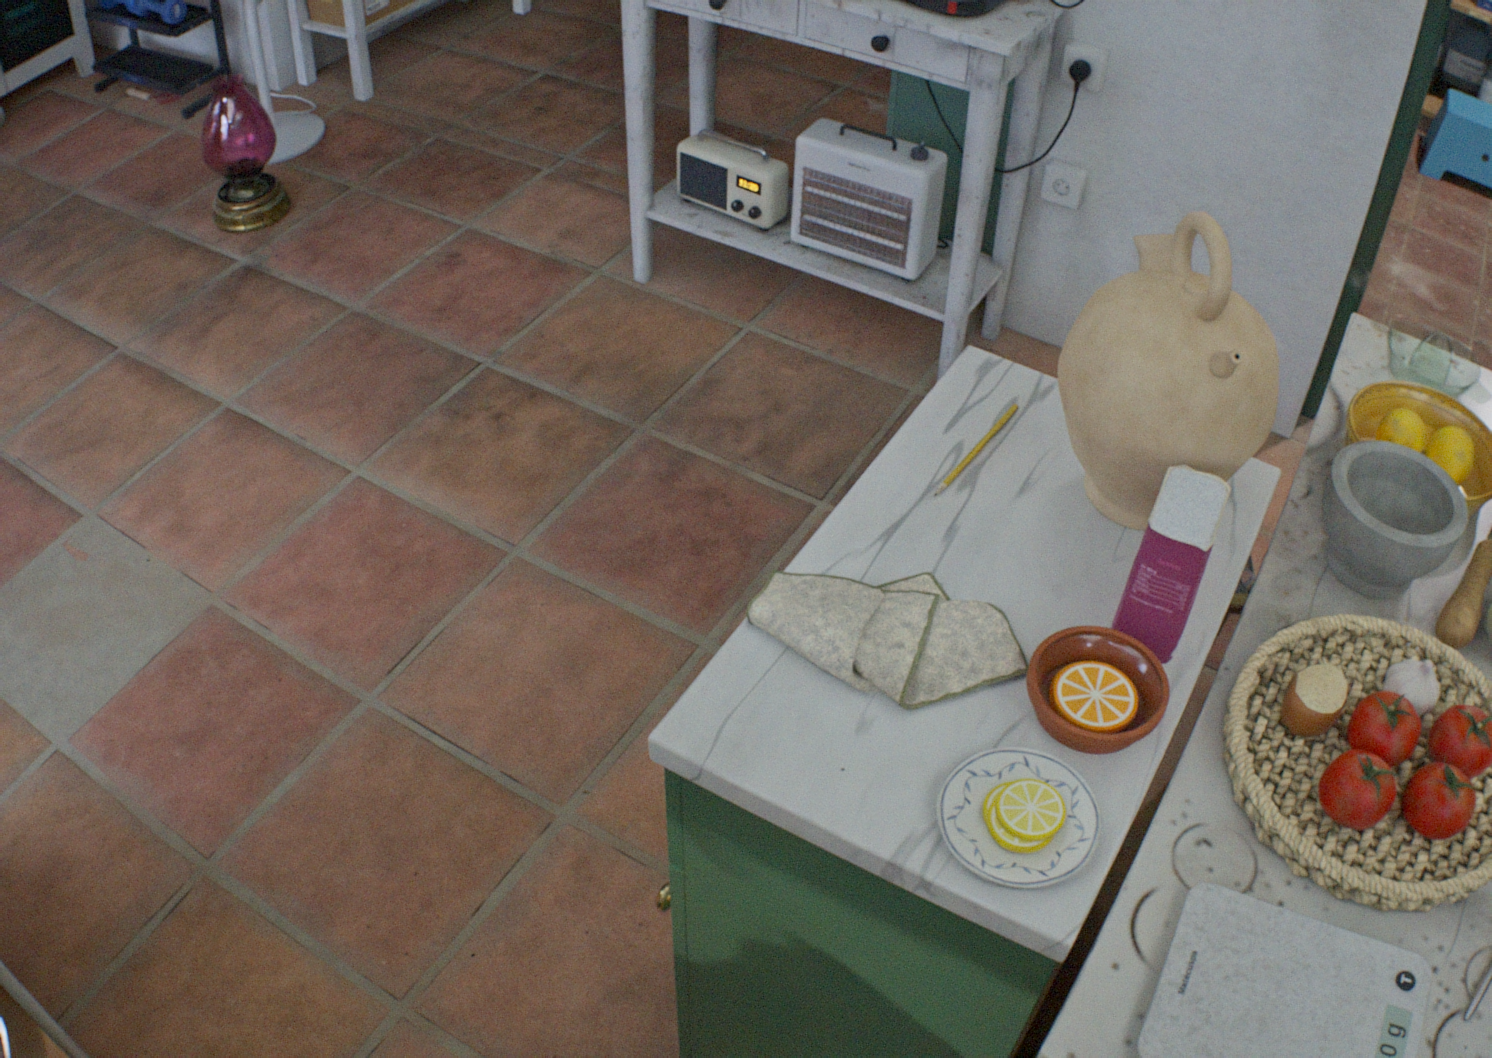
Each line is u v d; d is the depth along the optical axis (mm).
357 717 2137
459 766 2077
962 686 1077
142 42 4057
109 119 3732
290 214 3276
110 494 2496
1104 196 2653
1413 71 2203
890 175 2593
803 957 1152
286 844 1946
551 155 3505
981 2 2238
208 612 2283
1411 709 1014
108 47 4175
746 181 2794
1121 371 1088
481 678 2210
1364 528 1135
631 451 2638
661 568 2412
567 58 3978
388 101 3754
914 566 1186
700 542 2463
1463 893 948
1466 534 1274
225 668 2192
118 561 2363
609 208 3306
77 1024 1674
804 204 2730
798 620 1100
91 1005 1700
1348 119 2250
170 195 3361
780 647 1112
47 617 2249
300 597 2320
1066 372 1153
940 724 1059
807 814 993
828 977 1152
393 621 2291
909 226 2648
